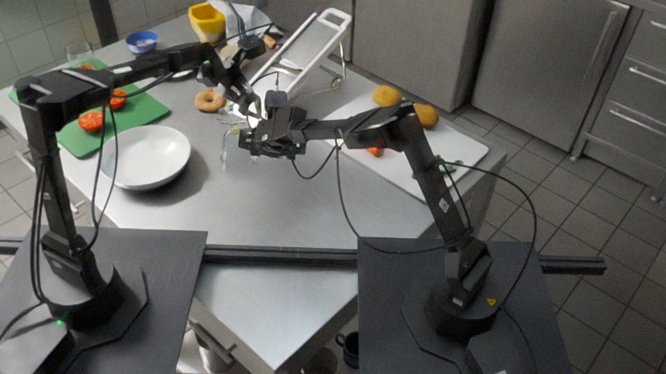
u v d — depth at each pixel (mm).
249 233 1216
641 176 2663
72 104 767
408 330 1014
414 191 1313
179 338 984
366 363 963
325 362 1716
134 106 1514
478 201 1550
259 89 1513
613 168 2802
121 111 1496
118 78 868
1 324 988
